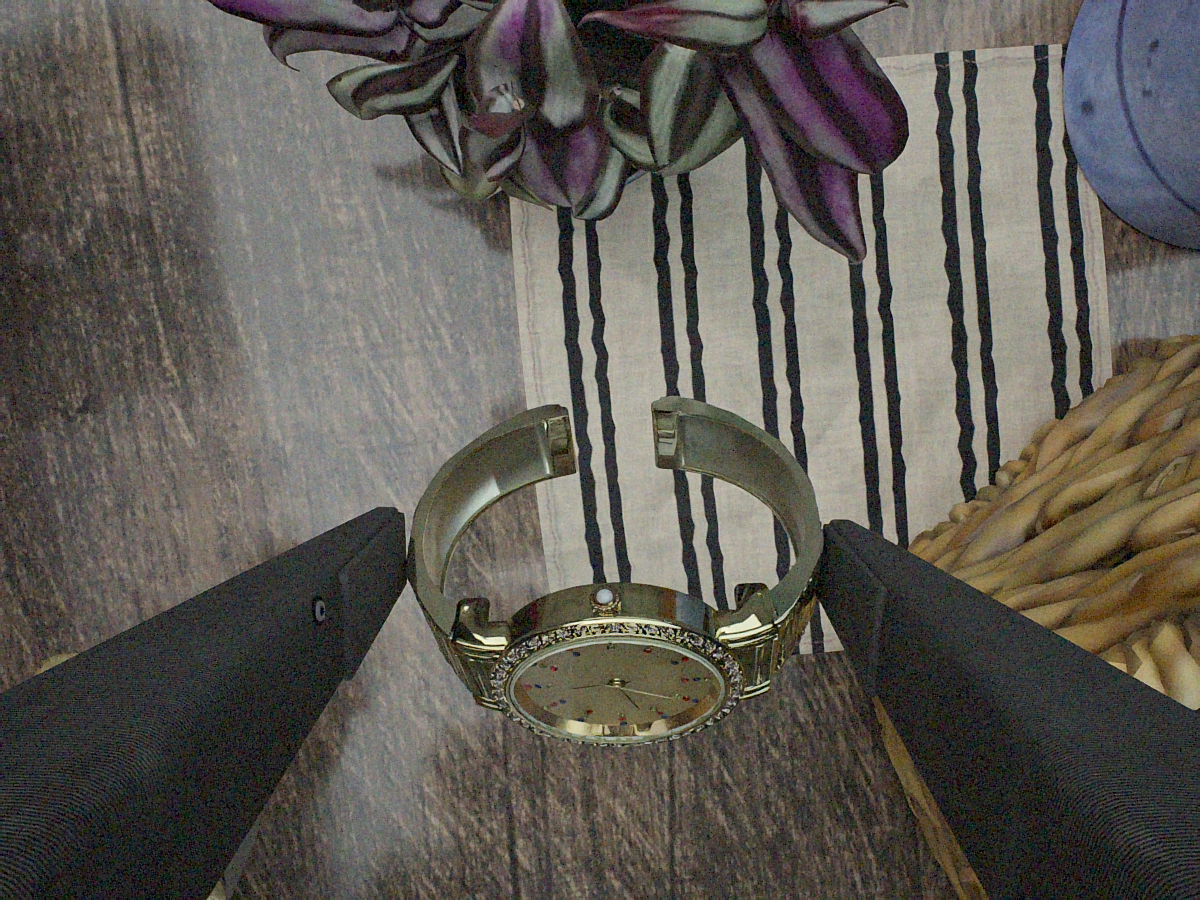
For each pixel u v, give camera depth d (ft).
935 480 1.285
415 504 1.261
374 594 0.421
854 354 1.259
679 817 1.332
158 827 0.231
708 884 1.347
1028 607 0.945
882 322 1.255
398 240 1.217
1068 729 0.248
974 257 1.250
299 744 0.336
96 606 1.259
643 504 1.272
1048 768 0.238
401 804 1.312
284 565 0.375
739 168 1.222
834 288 1.247
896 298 1.252
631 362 1.247
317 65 1.187
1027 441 1.284
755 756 1.326
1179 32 0.987
